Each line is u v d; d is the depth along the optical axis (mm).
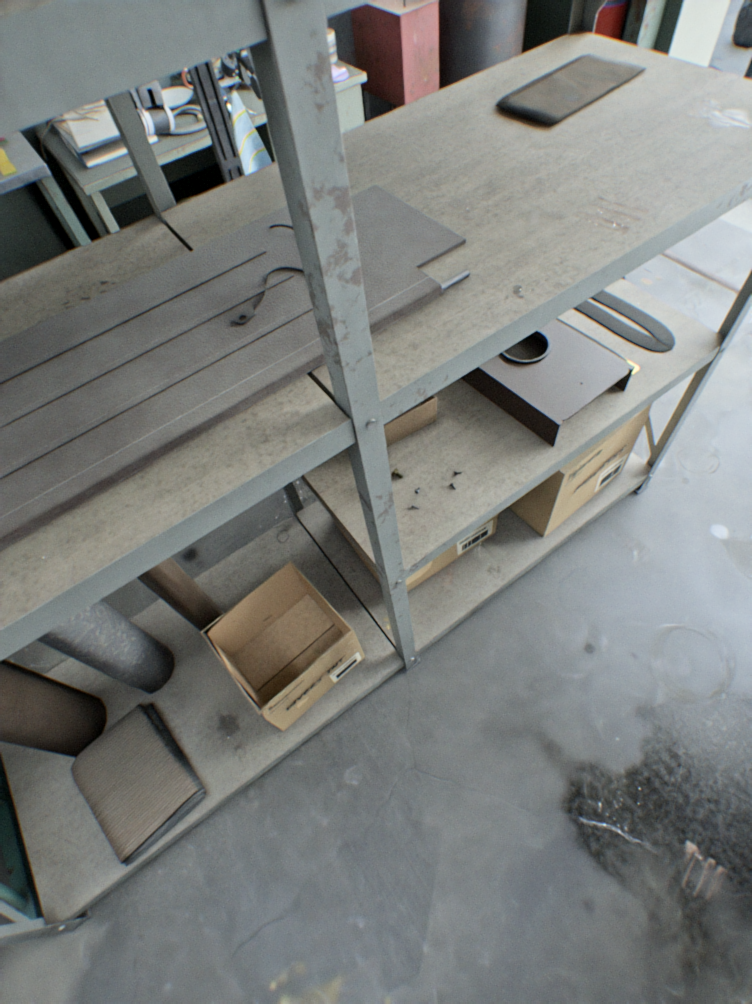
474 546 1583
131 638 1269
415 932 1193
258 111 1825
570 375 1121
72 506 562
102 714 1401
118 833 1238
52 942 1247
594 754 1349
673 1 1931
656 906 1177
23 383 673
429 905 1217
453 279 699
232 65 1579
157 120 1355
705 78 959
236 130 1791
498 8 1908
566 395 1092
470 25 1940
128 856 1213
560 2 2258
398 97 2021
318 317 508
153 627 1544
